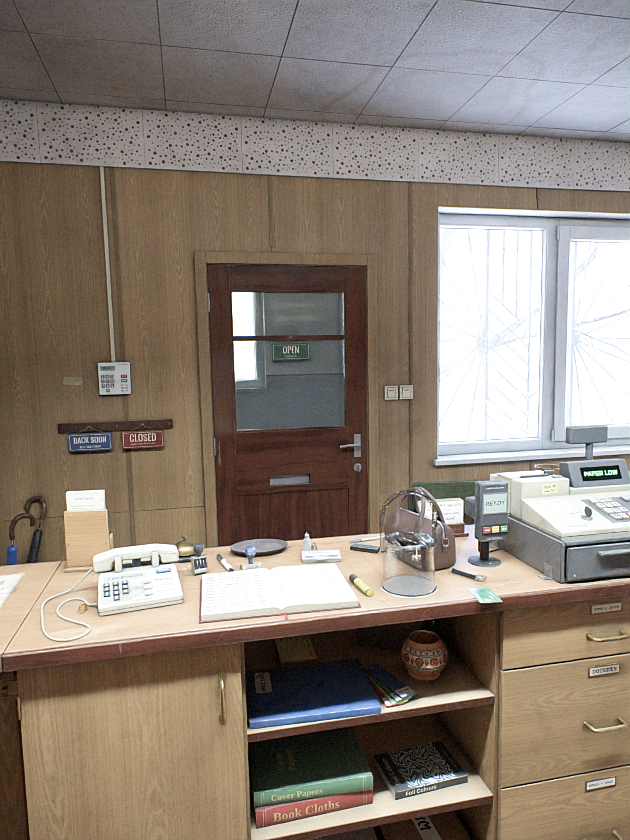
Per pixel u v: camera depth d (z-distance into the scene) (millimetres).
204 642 1232
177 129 3028
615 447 3878
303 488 3393
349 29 2311
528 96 2935
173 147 3033
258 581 1455
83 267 3012
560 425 3841
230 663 1280
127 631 1239
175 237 3094
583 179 3556
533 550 1557
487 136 3395
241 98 2886
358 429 3427
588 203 3594
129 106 2950
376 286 3343
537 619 1439
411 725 1779
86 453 3112
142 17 2205
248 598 1352
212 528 3286
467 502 1614
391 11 2199
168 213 3074
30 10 2151
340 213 3270
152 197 3049
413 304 3420
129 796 1262
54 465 3084
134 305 3085
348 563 1628
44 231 2955
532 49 2492
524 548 1599
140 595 1363
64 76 2636
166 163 3034
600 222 3769
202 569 1561
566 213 3607
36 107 2882
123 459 3156
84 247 3003
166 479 3217
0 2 2102
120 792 1257
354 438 3422
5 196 2901
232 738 1299
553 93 2909
